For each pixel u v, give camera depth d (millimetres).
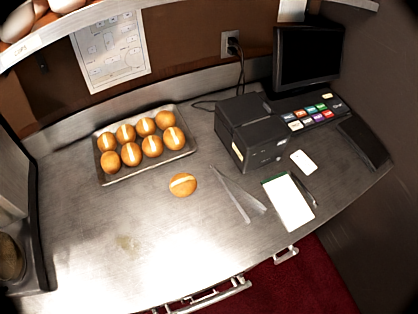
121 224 574
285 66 665
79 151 713
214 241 558
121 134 694
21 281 374
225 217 596
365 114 772
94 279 476
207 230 574
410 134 580
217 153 713
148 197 624
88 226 563
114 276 489
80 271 483
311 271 1283
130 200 617
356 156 715
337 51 714
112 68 616
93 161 690
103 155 647
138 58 635
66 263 490
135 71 668
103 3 257
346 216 1081
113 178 653
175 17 578
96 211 591
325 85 902
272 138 581
